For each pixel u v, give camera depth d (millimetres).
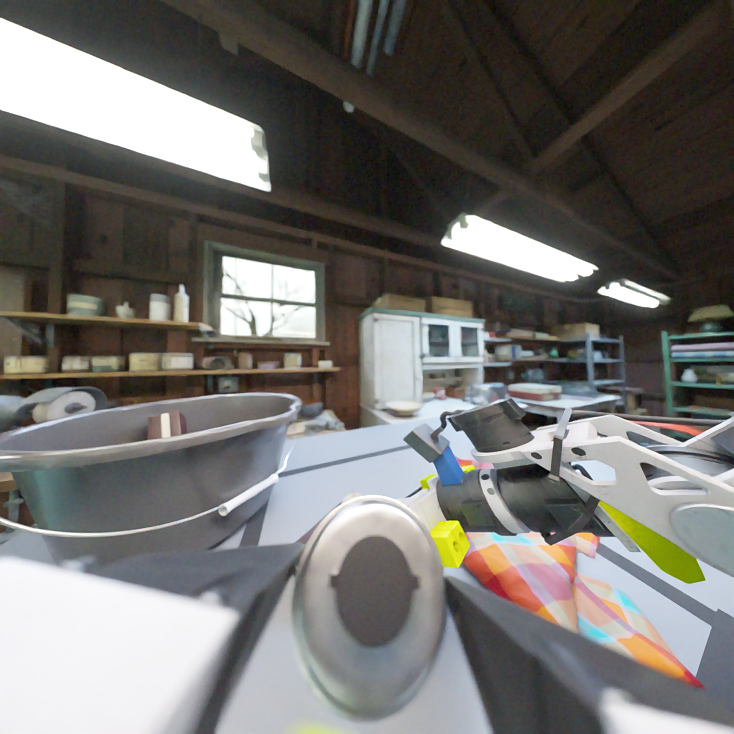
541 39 1123
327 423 968
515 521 153
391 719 135
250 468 279
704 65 1089
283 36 594
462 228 848
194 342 1115
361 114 1621
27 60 372
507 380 2231
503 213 2160
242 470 268
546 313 2786
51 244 916
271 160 1399
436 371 1802
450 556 138
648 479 111
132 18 1067
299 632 52
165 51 949
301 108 1501
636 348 2680
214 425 452
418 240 1525
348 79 676
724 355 1886
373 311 1227
